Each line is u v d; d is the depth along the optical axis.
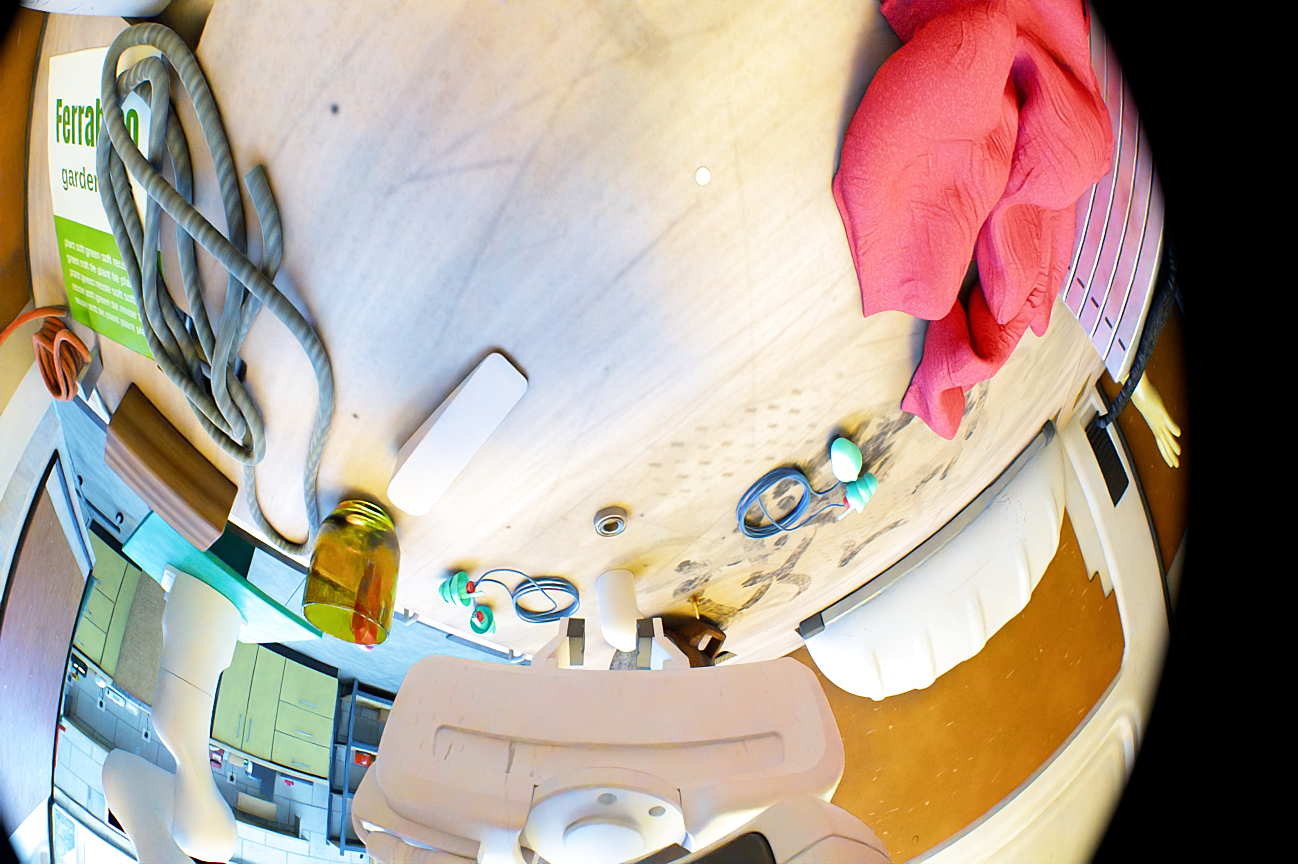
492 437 0.268
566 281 0.199
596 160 0.160
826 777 0.089
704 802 0.096
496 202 0.170
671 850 0.071
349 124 0.138
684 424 0.270
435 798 0.110
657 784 0.105
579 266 0.194
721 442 0.285
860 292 0.202
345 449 0.267
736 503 0.341
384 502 0.310
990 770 0.305
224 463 0.270
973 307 0.173
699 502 0.334
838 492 0.350
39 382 0.141
